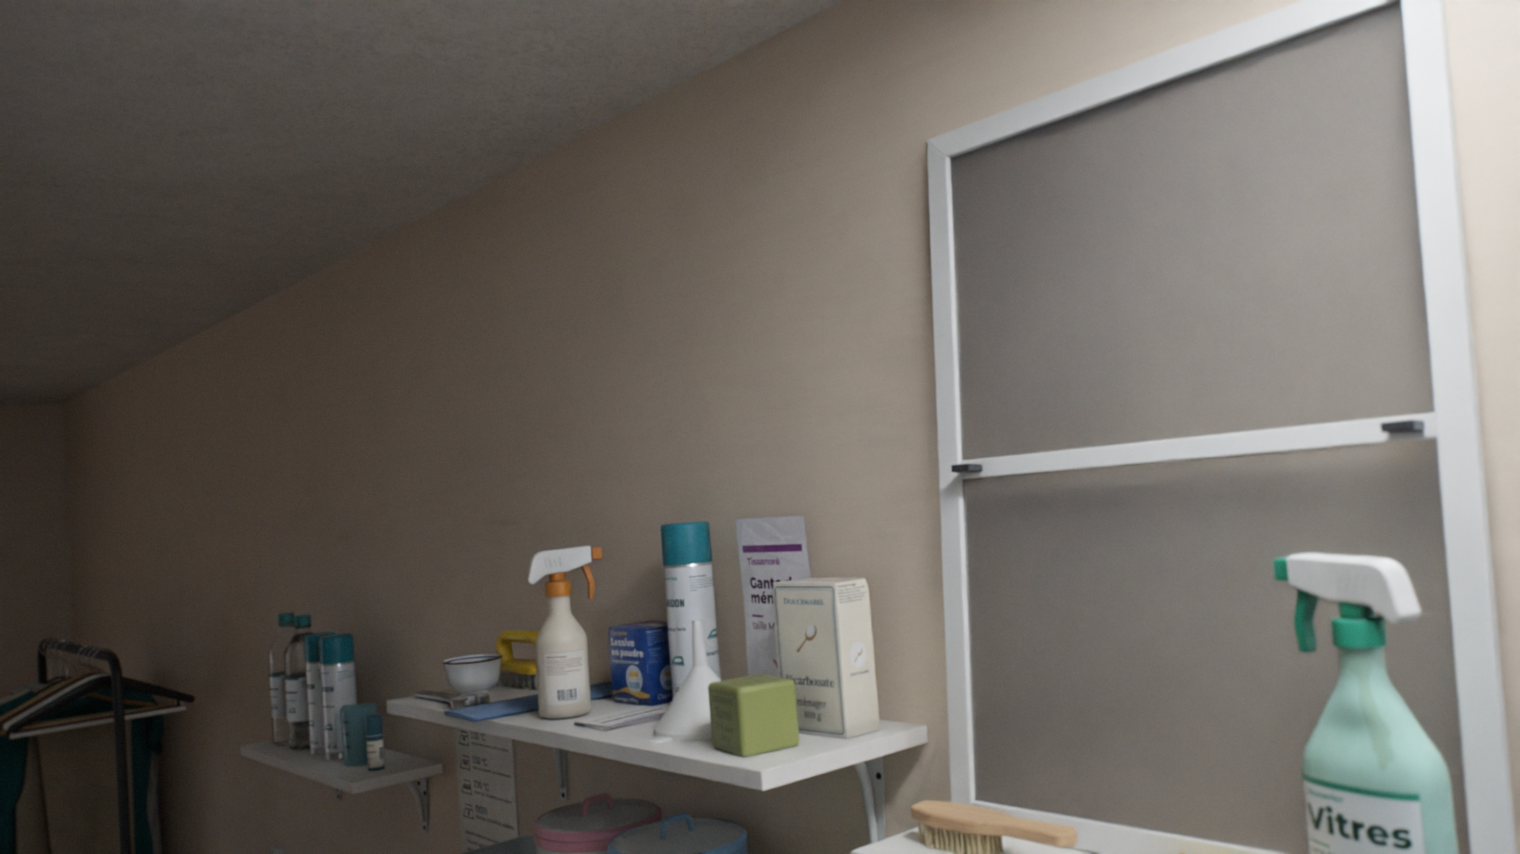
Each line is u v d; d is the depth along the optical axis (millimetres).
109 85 1446
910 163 1292
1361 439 907
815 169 1403
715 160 1543
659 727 1344
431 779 2221
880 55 1321
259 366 2872
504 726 1511
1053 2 1149
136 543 3780
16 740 3277
